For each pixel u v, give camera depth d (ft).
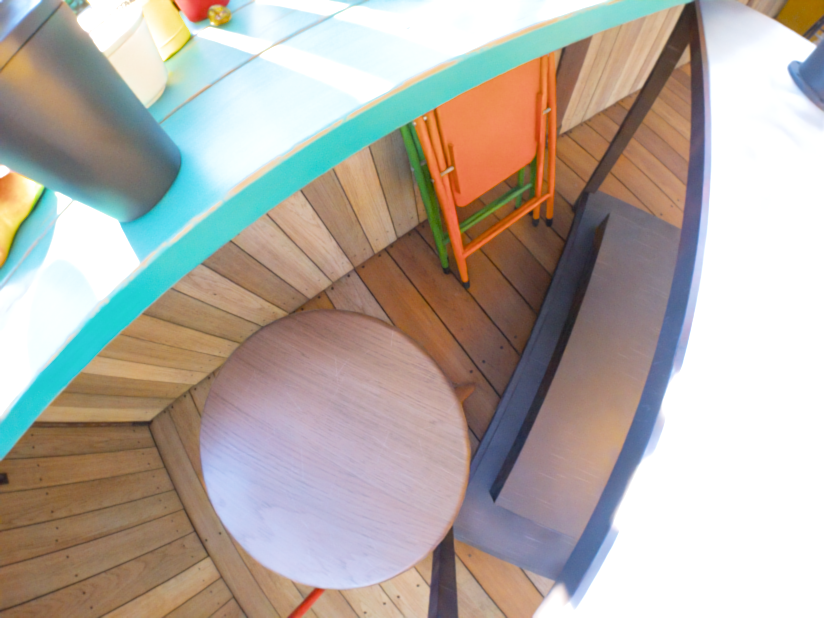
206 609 2.504
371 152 2.458
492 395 3.304
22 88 0.241
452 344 3.511
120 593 1.877
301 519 1.003
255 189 0.575
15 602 1.060
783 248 0.662
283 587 2.951
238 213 0.596
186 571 2.676
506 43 0.597
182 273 0.621
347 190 2.663
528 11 0.608
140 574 2.196
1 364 0.541
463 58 0.582
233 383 1.168
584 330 2.572
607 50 2.865
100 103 0.361
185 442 3.577
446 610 1.323
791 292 0.625
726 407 0.590
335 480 1.032
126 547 2.278
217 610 2.616
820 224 0.654
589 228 3.159
